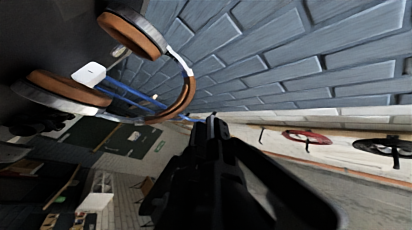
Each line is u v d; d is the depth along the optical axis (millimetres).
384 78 295
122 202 1970
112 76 968
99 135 2872
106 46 262
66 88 152
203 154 112
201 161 114
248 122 914
